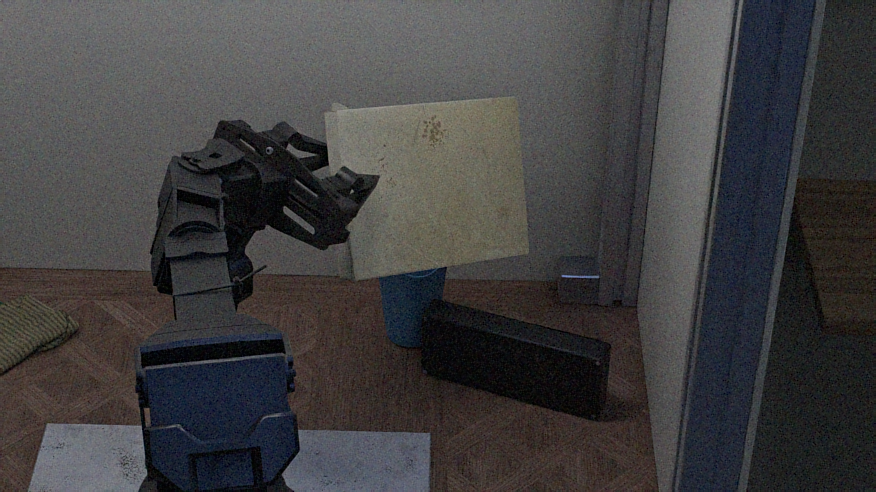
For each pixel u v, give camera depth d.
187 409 1.171
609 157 1.812
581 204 1.863
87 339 1.824
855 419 2.284
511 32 1.747
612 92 1.785
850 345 2.215
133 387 1.767
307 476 1.652
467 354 1.755
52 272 1.912
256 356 1.182
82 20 1.744
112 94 1.792
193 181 1.420
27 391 1.758
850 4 1.945
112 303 1.872
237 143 1.556
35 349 1.796
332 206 1.501
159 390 1.169
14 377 1.774
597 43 1.753
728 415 1.202
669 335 1.621
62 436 1.686
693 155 1.498
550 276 1.916
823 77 1.998
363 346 1.826
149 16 1.741
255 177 1.497
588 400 1.732
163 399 1.169
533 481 1.675
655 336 1.723
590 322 1.867
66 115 1.806
